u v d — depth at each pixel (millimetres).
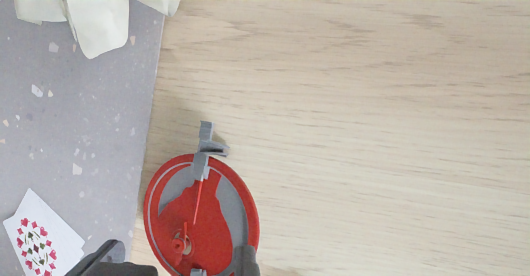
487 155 173
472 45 166
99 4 189
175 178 221
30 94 271
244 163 220
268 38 200
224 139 222
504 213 175
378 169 192
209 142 195
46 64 259
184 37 219
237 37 207
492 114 169
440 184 182
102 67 242
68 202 277
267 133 211
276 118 207
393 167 189
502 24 161
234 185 185
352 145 195
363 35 182
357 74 187
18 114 279
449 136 177
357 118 191
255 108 211
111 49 224
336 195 203
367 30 181
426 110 178
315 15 189
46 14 220
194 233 215
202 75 219
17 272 317
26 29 260
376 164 192
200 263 215
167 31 222
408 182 188
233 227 193
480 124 171
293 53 197
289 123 205
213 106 220
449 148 178
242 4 202
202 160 194
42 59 260
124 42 217
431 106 177
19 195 297
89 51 228
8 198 302
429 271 192
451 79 172
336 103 194
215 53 213
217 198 198
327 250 211
